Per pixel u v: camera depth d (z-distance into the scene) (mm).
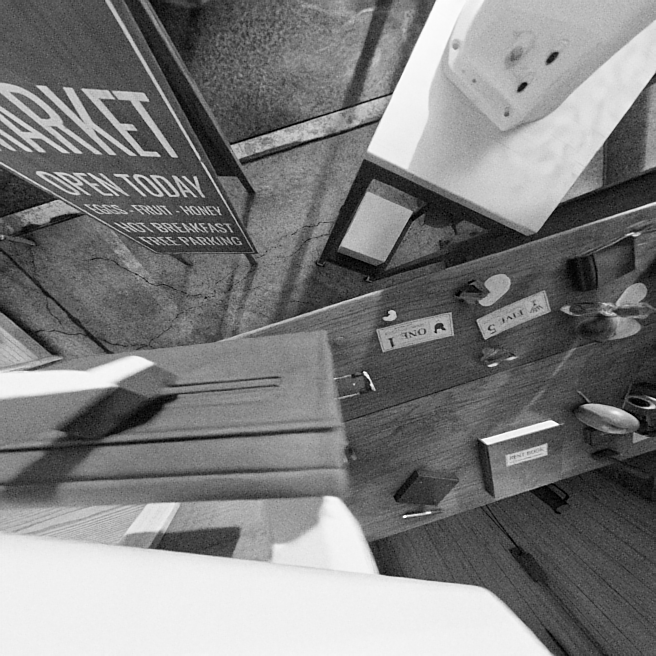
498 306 351
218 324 1191
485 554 1067
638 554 922
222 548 244
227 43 812
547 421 462
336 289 1199
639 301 381
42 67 285
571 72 222
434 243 1173
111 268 1033
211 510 305
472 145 286
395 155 280
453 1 235
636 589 842
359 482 467
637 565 896
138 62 284
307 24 820
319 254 1123
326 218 1066
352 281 1194
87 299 1069
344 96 908
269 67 849
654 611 786
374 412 401
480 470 503
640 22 190
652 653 716
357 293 1222
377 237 834
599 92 282
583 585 889
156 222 660
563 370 418
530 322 370
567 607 850
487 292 320
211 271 1090
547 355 401
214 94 858
